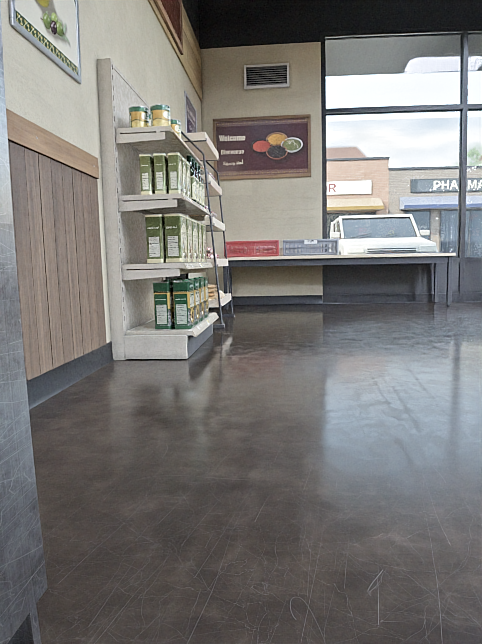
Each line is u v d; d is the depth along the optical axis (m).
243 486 1.035
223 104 5.204
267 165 5.244
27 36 1.611
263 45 5.082
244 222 5.357
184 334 2.432
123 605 0.671
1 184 0.481
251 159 5.251
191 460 1.180
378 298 5.339
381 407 1.565
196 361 2.379
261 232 5.355
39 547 0.545
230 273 5.338
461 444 1.231
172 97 3.858
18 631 0.559
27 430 0.527
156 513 0.928
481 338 2.843
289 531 0.855
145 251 2.867
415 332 3.141
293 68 5.088
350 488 1.012
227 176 5.288
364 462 1.142
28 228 1.637
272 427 1.404
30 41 1.645
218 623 0.633
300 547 0.805
